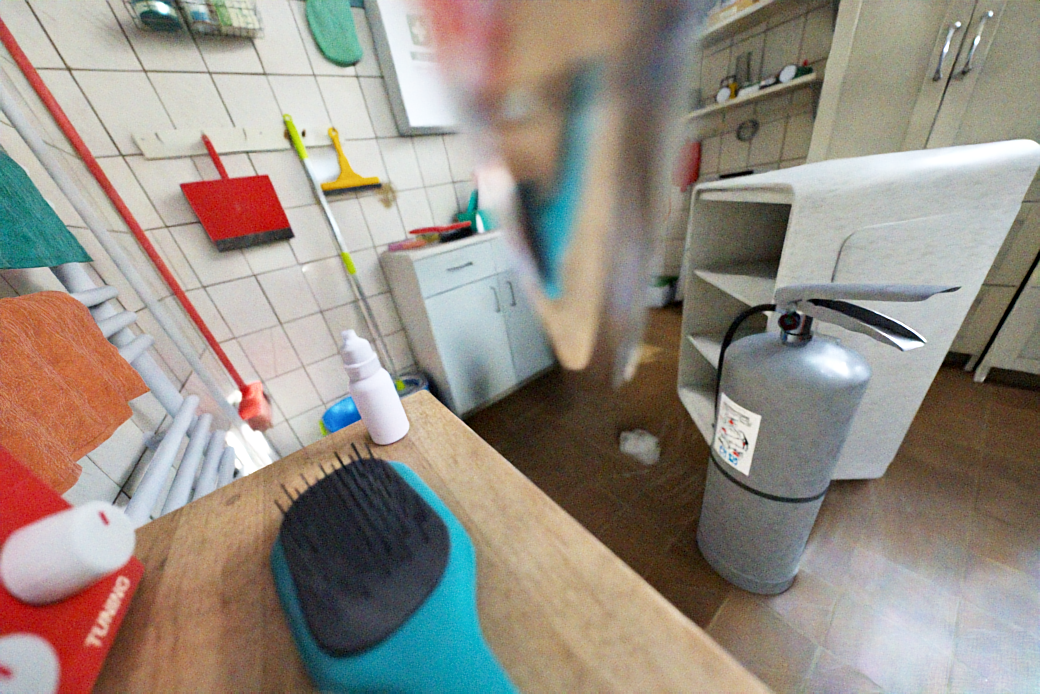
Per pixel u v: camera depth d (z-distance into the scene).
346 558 0.114
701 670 0.089
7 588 0.098
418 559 0.113
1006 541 0.756
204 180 1.061
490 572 0.123
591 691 0.089
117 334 0.528
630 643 0.097
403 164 1.402
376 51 1.239
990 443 0.980
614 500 1.037
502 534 0.136
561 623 0.104
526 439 1.371
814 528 0.856
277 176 1.167
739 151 1.876
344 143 1.243
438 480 0.170
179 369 0.869
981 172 0.567
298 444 1.457
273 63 1.083
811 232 0.643
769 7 1.435
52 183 0.708
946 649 0.621
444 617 0.098
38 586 0.100
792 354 0.542
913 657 0.620
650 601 0.105
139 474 0.532
